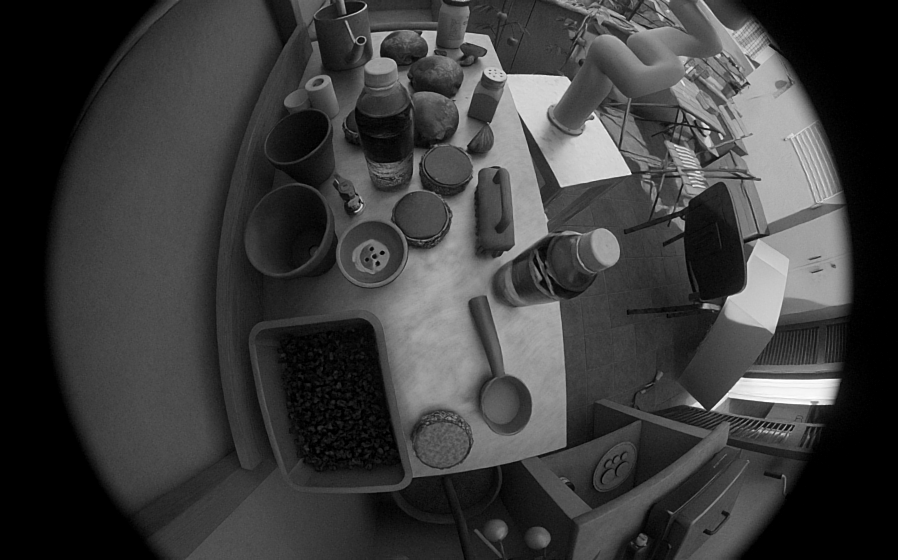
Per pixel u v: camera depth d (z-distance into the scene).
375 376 0.291
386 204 0.367
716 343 0.924
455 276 0.361
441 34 0.411
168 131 0.154
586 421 1.189
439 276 0.359
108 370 0.082
